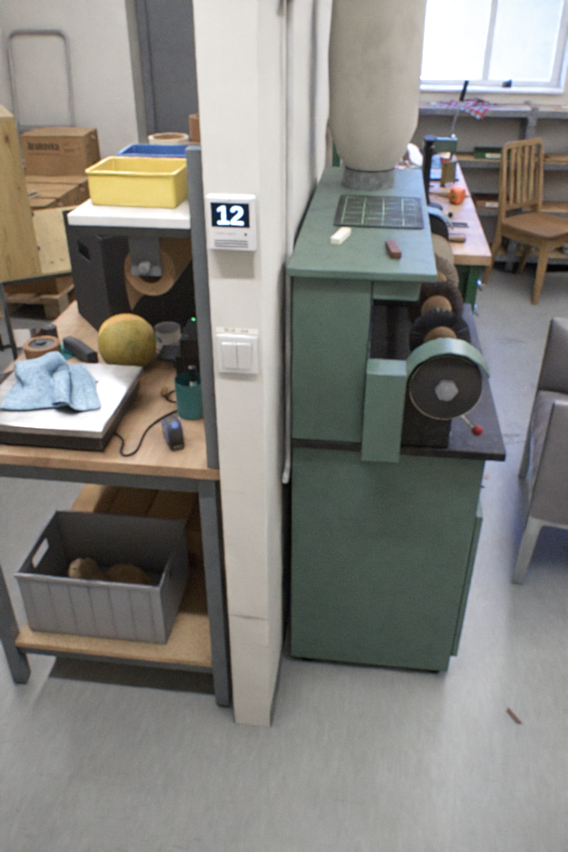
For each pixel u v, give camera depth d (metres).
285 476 1.806
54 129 4.817
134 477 1.661
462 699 2.078
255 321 1.356
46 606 1.986
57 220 3.619
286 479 1.802
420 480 1.777
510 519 2.778
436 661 2.107
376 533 1.882
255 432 1.488
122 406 1.749
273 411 1.603
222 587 1.812
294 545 1.939
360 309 1.540
